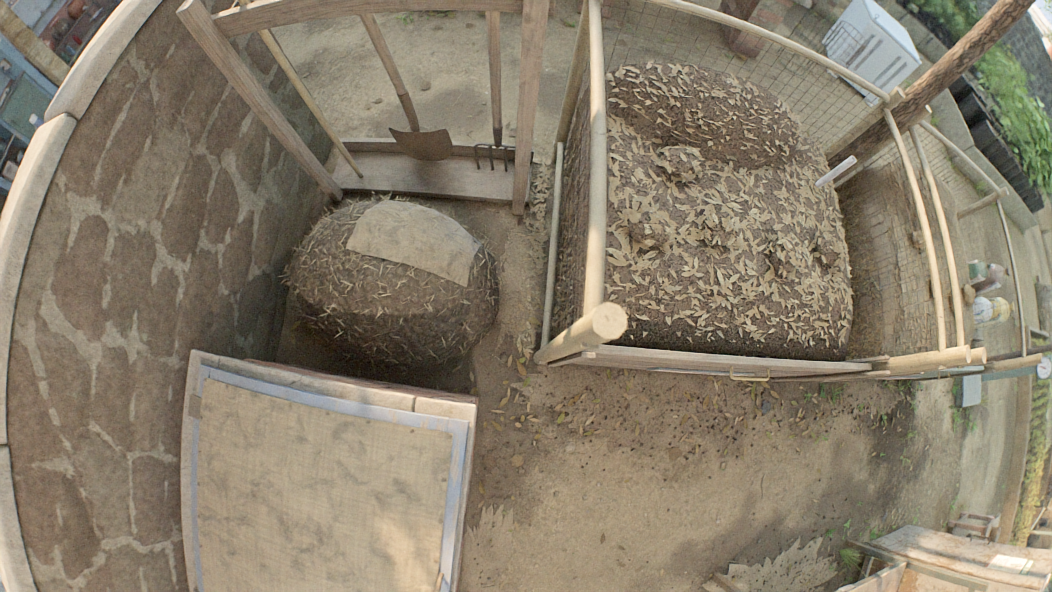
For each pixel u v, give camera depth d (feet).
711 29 6.300
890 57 4.516
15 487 0.753
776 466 4.291
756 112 2.959
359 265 3.397
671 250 3.092
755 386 4.544
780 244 2.946
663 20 6.280
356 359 4.266
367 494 2.355
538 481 4.349
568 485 4.333
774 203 3.224
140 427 2.217
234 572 2.124
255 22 2.088
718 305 3.108
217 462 2.359
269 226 4.171
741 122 2.998
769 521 4.097
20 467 0.859
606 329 1.597
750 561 3.953
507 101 5.627
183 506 2.317
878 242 3.345
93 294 1.744
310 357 4.691
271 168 4.007
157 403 2.459
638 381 4.603
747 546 4.023
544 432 4.498
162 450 2.478
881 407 4.386
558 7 6.274
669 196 3.210
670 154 3.150
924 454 4.091
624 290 3.113
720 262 3.067
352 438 2.447
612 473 4.352
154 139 2.143
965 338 2.947
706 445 4.400
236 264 3.610
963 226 5.388
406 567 2.226
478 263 4.111
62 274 1.421
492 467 4.390
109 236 1.868
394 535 2.286
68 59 6.383
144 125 1.976
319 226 3.808
